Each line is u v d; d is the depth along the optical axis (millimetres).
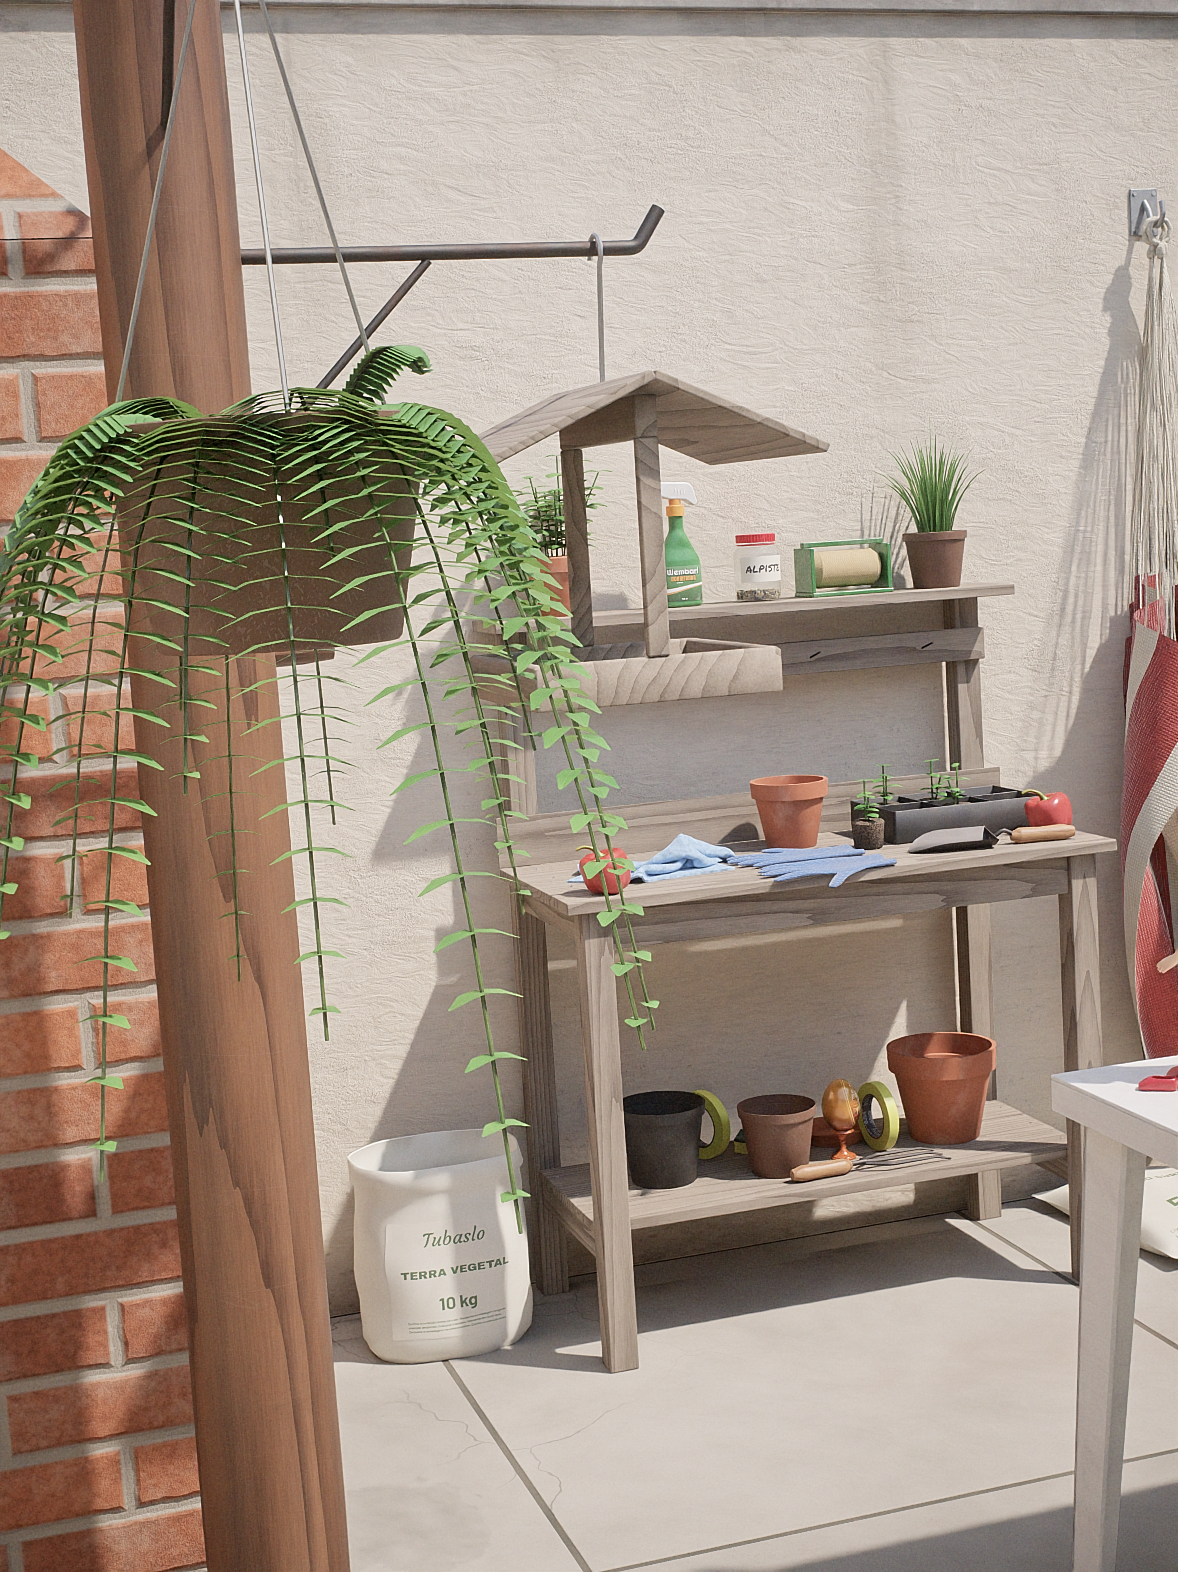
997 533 4181
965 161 4081
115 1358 1848
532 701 1184
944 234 4083
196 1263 1658
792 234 3991
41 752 1777
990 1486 3102
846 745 4130
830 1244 4153
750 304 3980
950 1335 3668
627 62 3863
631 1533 3027
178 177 1548
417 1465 3289
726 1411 3416
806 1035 4167
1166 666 4058
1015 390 4161
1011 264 4132
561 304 3872
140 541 1228
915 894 3683
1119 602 4278
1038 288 4154
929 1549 2928
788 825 3851
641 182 3893
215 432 1172
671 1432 3351
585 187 3863
